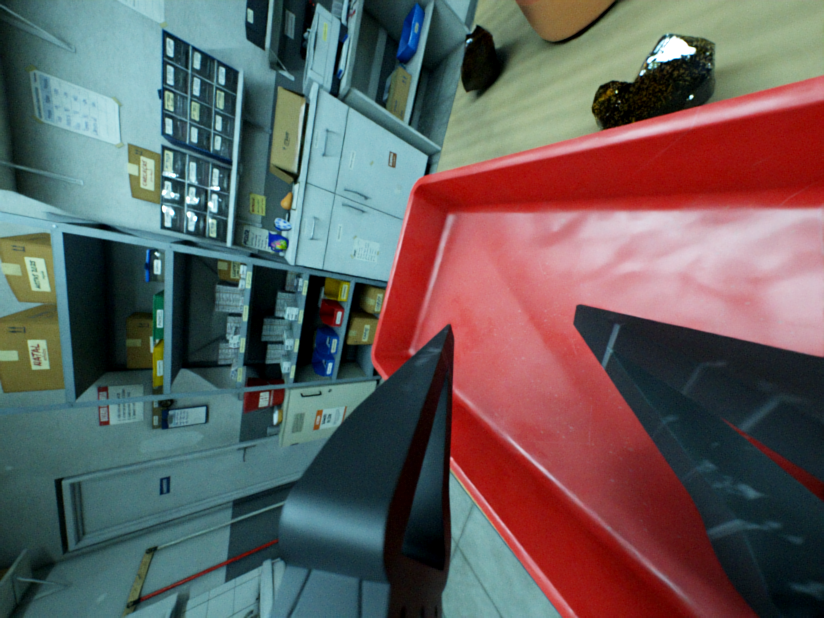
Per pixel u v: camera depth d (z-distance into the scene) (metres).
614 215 0.127
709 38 0.106
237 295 1.585
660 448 0.060
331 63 1.280
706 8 0.108
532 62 0.179
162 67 1.102
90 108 1.126
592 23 0.147
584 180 0.120
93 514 1.684
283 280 1.813
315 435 1.934
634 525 0.111
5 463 1.341
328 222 1.456
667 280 0.109
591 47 0.146
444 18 1.471
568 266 0.144
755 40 0.096
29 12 0.979
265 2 1.198
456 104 0.249
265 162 1.536
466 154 0.230
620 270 0.123
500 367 0.177
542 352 0.152
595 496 0.124
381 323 0.247
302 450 2.475
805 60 0.086
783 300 0.084
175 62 1.213
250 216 1.582
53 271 1.010
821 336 0.078
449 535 0.066
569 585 0.098
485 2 0.226
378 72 1.695
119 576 1.620
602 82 0.139
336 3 1.294
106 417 1.508
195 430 1.814
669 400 0.060
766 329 0.087
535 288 0.160
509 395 0.169
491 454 0.157
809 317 0.080
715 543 0.051
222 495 2.142
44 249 0.976
